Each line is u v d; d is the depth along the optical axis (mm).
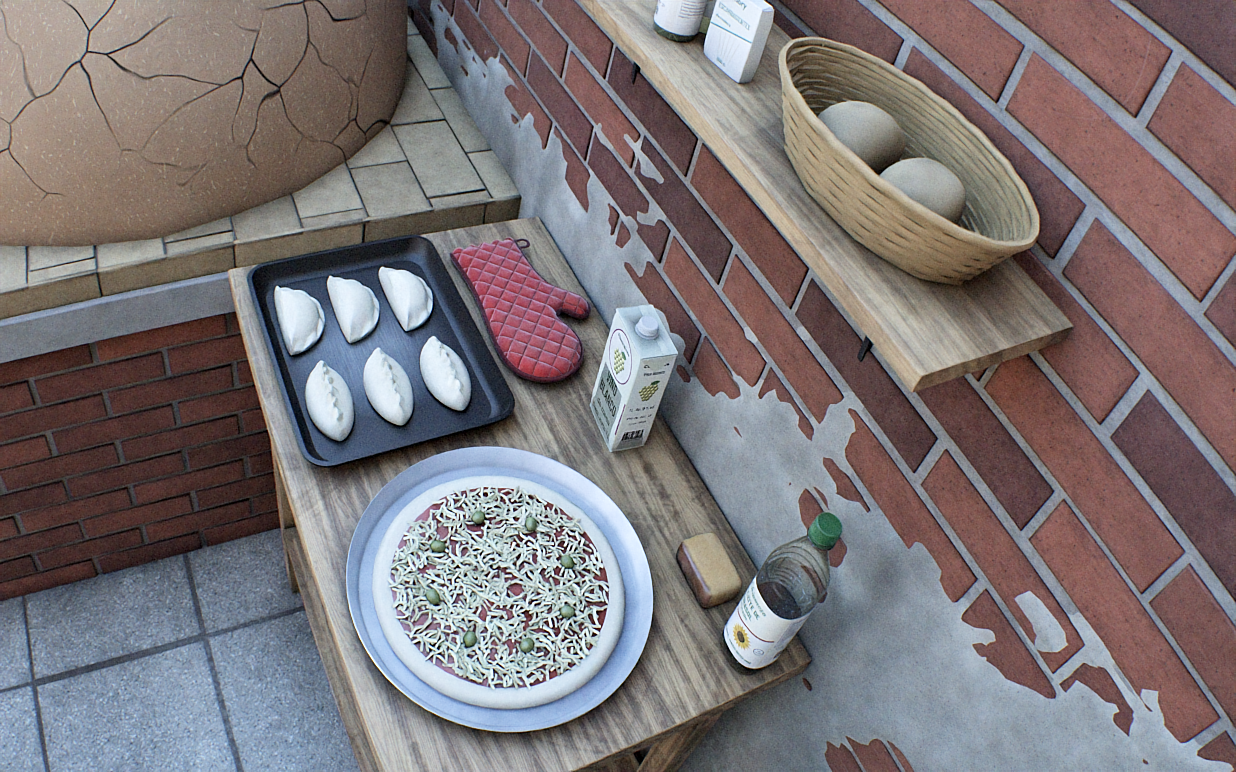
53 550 1703
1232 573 610
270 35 1360
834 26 894
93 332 1377
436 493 1154
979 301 702
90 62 1196
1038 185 720
